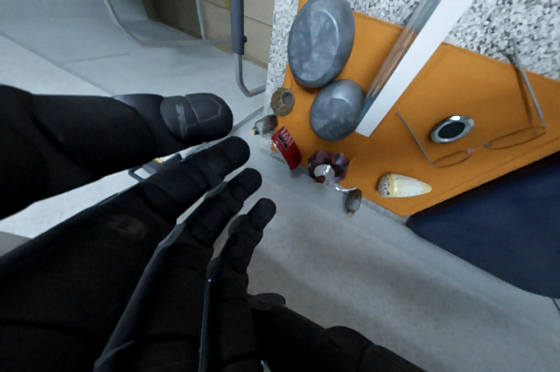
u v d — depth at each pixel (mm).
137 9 1107
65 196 337
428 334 321
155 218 55
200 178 71
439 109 256
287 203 442
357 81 280
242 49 386
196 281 55
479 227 324
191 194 67
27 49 623
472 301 381
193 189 68
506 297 406
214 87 754
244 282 88
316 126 304
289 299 308
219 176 83
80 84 567
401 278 379
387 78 130
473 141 264
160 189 58
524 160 251
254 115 668
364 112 161
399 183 329
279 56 313
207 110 51
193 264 60
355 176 428
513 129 233
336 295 329
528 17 173
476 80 218
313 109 288
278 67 328
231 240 96
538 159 243
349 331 54
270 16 904
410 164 338
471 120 239
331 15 193
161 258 58
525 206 261
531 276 346
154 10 1181
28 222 297
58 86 537
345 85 249
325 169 383
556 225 258
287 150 407
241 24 348
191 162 71
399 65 113
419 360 293
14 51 604
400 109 279
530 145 237
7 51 595
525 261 327
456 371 294
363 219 463
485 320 361
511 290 421
